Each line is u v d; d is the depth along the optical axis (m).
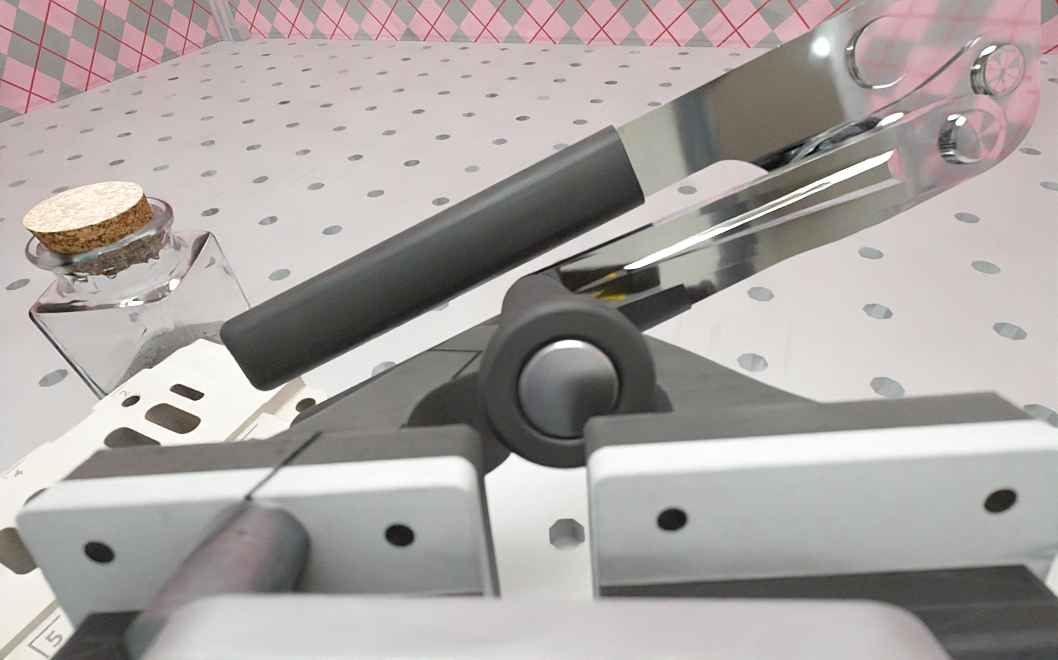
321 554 0.053
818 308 0.267
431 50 0.676
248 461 0.056
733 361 0.245
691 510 0.050
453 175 0.408
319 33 0.757
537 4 0.637
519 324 0.062
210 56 0.733
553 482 0.205
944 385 0.226
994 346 0.240
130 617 0.055
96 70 0.656
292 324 0.131
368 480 0.051
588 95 0.516
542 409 0.065
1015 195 0.332
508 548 0.187
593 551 0.056
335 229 0.366
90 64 0.649
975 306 0.261
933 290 0.271
